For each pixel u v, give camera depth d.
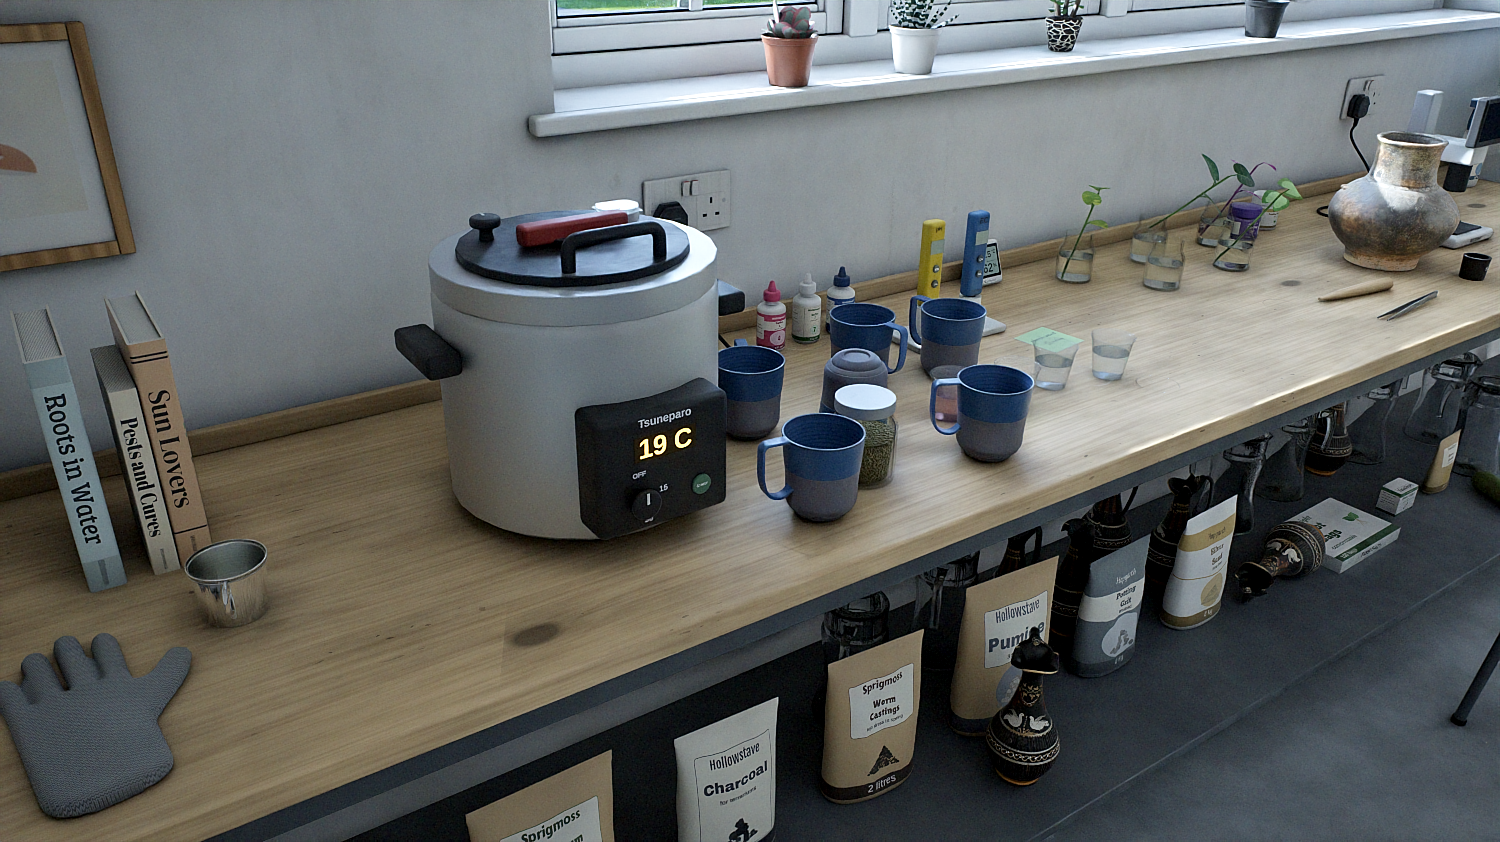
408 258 1.431
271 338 1.371
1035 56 1.998
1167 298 1.893
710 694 1.953
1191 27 2.376
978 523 1.248
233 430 1.351
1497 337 1.955
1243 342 1.714
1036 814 1.711
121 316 1.093
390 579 1.110
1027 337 1.721
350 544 1.167
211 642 1.016
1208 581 2.105
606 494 1.077
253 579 1.027
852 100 1.703
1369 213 1.987
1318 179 2.581
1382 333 1.756
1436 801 2.087
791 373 1.586
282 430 1.385
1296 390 1.555
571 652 1.009
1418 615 2.620
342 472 1.307
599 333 1.052
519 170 1.472
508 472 1.122
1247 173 1.976
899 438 1.405
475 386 1.098
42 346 1.022
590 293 1.041
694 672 2.016
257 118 1.271
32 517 1.208
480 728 0.955
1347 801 2.084
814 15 1.848
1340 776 2.142
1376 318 1.817
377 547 1.162
